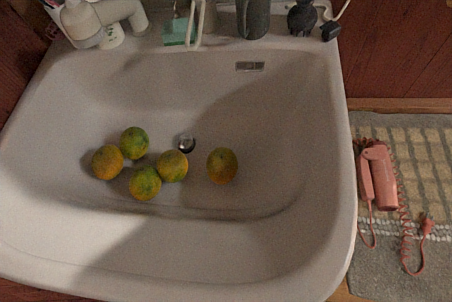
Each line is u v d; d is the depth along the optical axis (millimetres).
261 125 599
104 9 401
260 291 290
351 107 751
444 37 563
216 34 505
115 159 559
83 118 631
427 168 652
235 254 346
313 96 466
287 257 320
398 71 659
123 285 316
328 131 385
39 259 353
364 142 711
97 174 552
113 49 538
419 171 651
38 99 531
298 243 332
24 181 479
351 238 300
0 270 352
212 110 630
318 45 447
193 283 309
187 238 381
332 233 306
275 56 484
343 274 286
